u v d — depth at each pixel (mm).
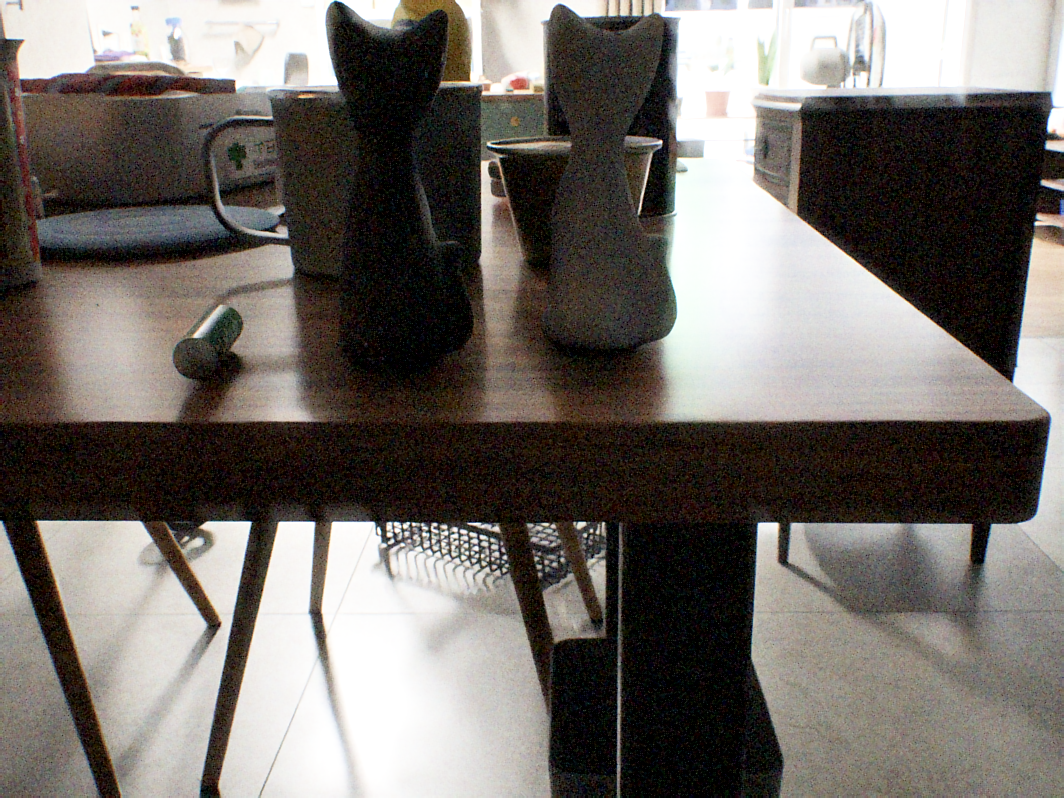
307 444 300
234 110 850
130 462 305
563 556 1802
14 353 378
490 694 1442
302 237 497
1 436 305
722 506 299
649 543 381
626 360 353
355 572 1798
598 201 347
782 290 454
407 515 306
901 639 1555
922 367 338
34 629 1637
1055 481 2113
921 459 291
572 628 1606
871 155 1564
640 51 336
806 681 1456
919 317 402
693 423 292
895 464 292
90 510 311
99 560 1863
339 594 1725
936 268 1615
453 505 304
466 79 931
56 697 1458
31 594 1186
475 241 516
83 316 433
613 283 346
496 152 504
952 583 1716
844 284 463
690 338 379
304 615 1661
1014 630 1572
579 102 340
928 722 1360
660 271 360
